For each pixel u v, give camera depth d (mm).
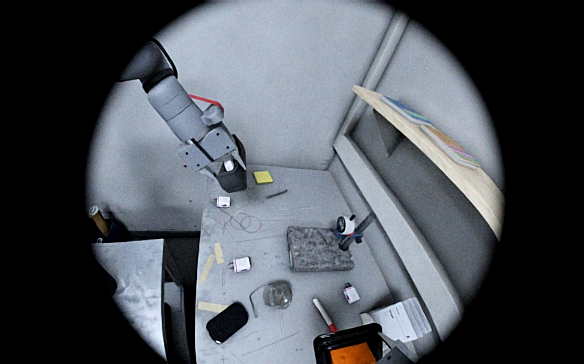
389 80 752
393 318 487
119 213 1096
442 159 354
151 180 981
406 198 679
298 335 487
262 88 777
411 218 650
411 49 633
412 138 422
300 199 870
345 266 641
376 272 707
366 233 874
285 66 731
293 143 1026
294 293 569
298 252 628
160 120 764
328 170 1220
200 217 1313
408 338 433
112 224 1009
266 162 1082
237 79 726
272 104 840
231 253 600
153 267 655
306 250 642
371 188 788
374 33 688
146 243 706
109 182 910
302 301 558
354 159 900
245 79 734
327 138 1052
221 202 698
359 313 576
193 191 1118
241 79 730
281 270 610
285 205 816
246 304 508
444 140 410
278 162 1102
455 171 329
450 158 376
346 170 1039
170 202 1138
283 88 797
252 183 852
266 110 855
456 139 507
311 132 999
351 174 919
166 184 1028
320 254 647
